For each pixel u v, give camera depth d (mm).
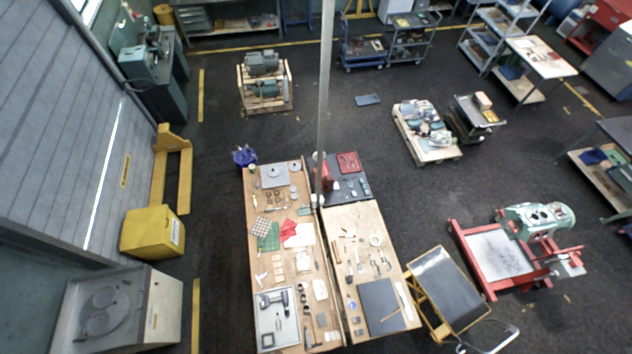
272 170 2811
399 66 5383
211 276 3158
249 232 2562
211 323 2899
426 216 3630
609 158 4175
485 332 2907
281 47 5648
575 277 3239
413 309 2197
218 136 4308
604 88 4951
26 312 1929
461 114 4197
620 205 3555
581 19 5511
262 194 2786
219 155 4106
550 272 2536
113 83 3342
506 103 4865
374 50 5067
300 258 2410
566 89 5109
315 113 4629
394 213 3644
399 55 5336
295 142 4274
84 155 2629
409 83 5108
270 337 2102
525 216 2510
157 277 2522
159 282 2543
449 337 2875
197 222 3516
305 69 5270
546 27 6295
